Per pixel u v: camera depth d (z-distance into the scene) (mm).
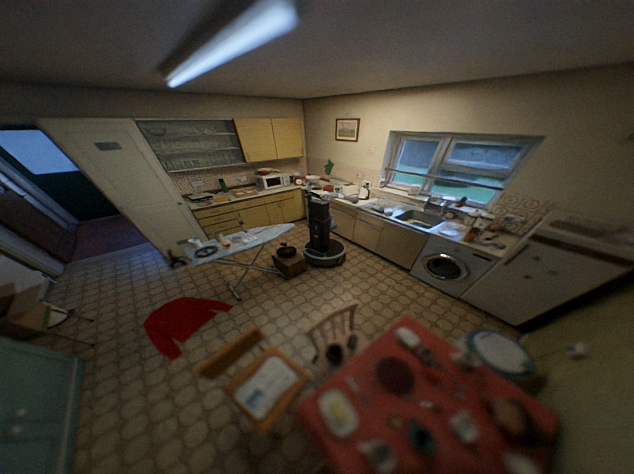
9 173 3010
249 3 485
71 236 3252
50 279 2405
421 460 741
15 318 1355
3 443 966
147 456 1183
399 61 1088
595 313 1278
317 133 3177
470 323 1946
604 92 1222
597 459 655
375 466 678
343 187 2825
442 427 820
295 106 3024
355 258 2863
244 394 1104
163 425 1303
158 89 2044
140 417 1338
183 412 1361
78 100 1854
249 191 3042
